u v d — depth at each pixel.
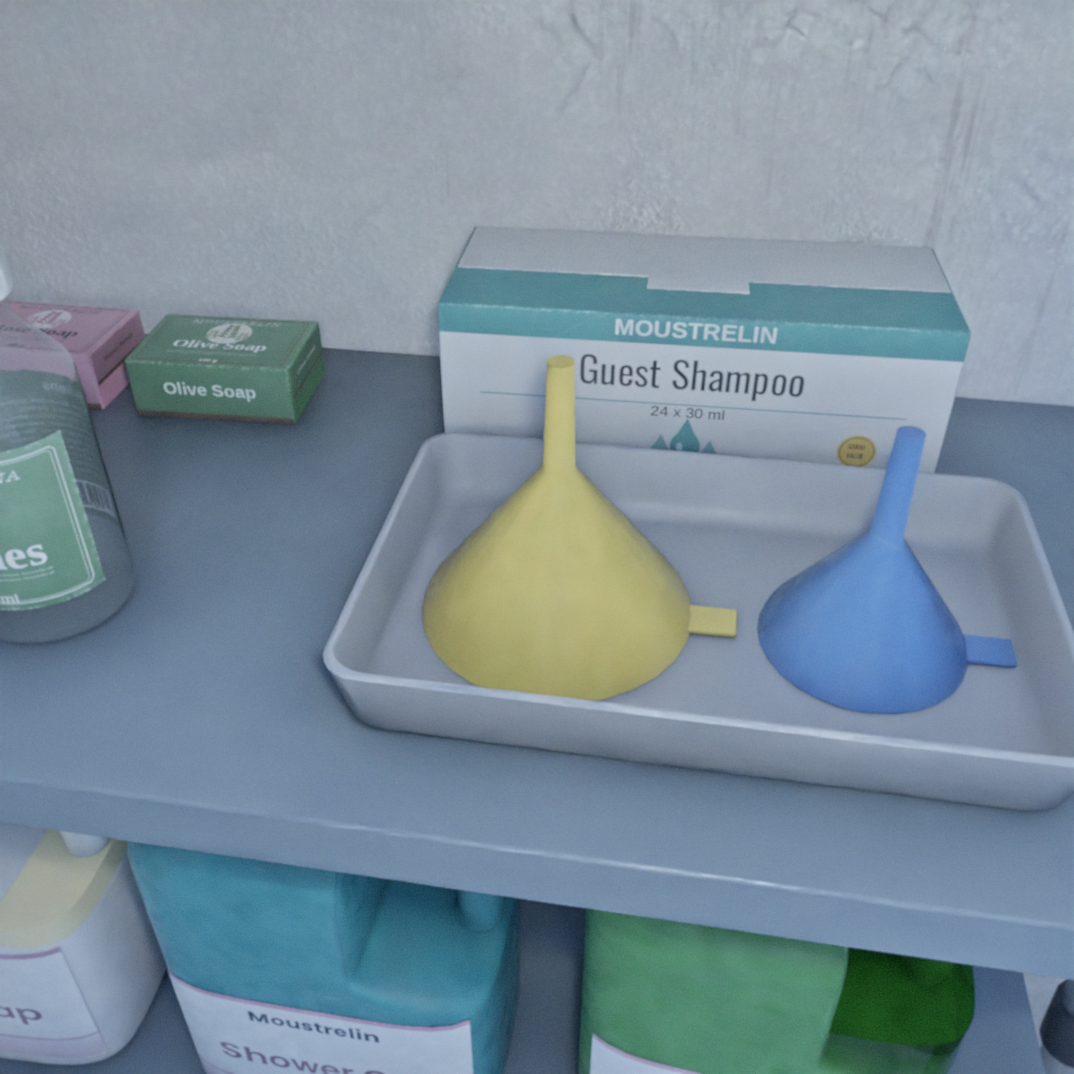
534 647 0.401
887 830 0.360
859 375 0.484
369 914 0.538
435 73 0.557
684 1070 0.521
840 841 0.357
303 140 0.590
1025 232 0.555
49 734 0.396
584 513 0.403
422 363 0.636
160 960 0.680
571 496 0.402
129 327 0.608
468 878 0.368
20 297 0.682
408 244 0.616
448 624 0.420
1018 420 0.581
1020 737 0.389
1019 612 0.430
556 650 0.400
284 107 0.581
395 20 0.545
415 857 0.366
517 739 0.381
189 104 0.589
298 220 0.619
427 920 0.565
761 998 0.472
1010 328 0.586
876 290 0.502
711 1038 0.500
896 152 0.542
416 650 0.427
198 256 0.644
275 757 0.387
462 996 0.541
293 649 0.433
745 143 0.552
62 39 0.580
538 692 0.401
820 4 0.509
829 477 0.481
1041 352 0.591
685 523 0.496
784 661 0.413
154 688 0.415
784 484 0.486
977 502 0.475
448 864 0.365
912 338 0.470
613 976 0.496
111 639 0.438
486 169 0.583
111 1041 0.638
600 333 0.489
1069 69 0.507
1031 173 0.537
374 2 0.542
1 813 0.392
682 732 0.361
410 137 0.579
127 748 0.390
